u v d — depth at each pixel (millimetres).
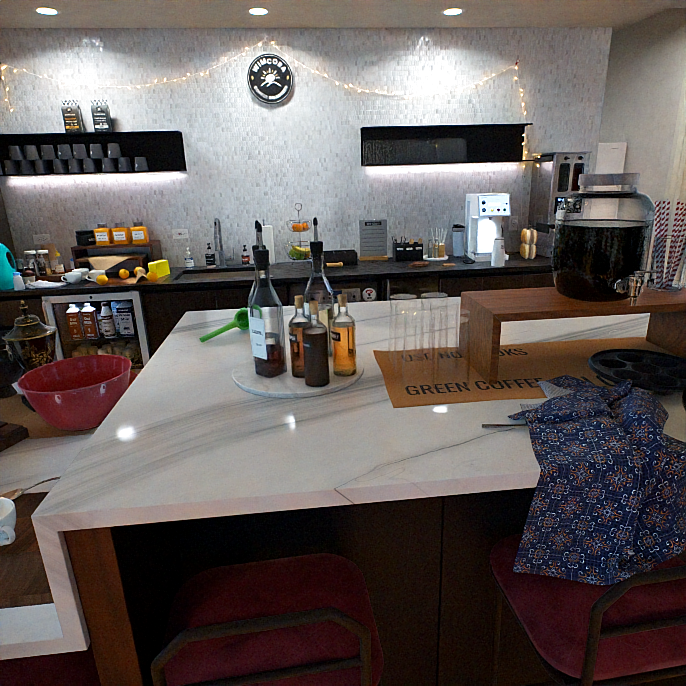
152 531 931
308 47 3563
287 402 1031
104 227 3619
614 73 5419
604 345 1301
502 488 775
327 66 3613
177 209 3800
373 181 3894
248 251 3953
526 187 4038
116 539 757
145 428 940
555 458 797
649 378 1031
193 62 3514
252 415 979
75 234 3775
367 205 3945
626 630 799
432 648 1268
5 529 924
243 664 838
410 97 3737
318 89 3653
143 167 3540
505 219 4100
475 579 1213
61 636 774
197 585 1015
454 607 1233
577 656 853
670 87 4647
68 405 1315
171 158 3682
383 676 1279
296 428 923
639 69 5036
